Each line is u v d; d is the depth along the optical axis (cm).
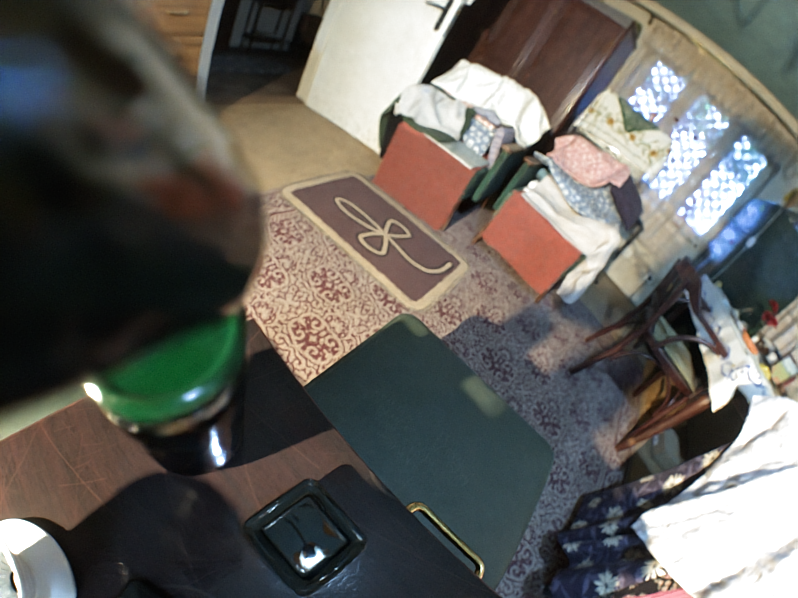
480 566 26.1
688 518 44.4
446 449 49.4
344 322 111.1
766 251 129.4
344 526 20.4
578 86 183.9
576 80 182.6
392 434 47.6
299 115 210.7
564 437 118.8
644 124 163.7
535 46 188.5
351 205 156.8
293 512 20.1
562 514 94.2
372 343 57.9
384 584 19.8
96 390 8.7
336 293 117.7
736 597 21.1
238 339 12.8
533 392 128.0
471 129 164.7
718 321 110.1
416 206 175.4
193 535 16.7
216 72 219.7
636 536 53.1
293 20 321.9
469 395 58.8
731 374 79.7
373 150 215.6
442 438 50.5
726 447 53.8
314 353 98.6
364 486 24.9
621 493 79.8
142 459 18.2
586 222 146.1
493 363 128.9
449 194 161.2
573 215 152.2
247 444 23.1
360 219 152.1
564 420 125.2
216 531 17.7
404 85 178.3
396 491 42.2
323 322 107.4
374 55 177.7
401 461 45.3
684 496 52.1
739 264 147.3
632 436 121.5
